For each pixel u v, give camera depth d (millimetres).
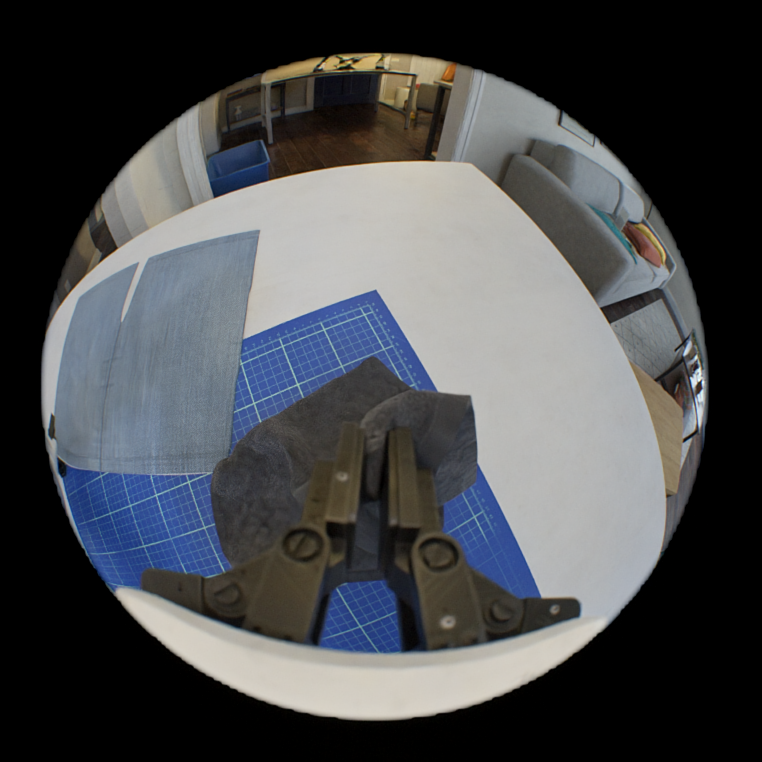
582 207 898
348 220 412
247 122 2348
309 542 59
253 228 397
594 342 368
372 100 2661
